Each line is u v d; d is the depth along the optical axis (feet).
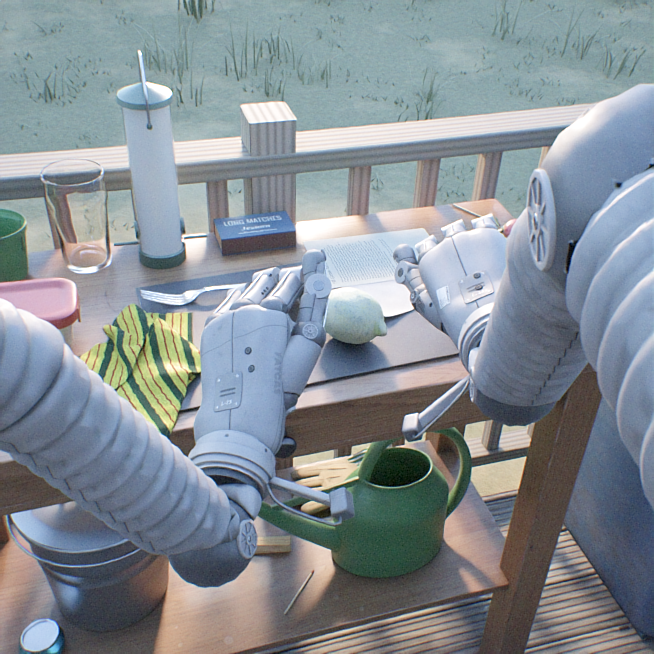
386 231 4.425
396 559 4.678
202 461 2.568
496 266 2.930
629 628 5.715
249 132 4.174
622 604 5.756
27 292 3.481
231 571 2.423
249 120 4.166
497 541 5.017
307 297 2.884
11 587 4.658
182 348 3.451
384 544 4.585
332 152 4.354
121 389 3.305
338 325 3.460
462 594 4.708
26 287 3.504
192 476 2.252
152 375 3.320
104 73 13.516
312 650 5.482
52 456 1.879
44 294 3.474
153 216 3.882
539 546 4.511
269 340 2.747
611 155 1.089
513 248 1.608
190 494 2.222
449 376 3.455
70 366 1.853
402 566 4.732
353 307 3.443
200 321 3.683
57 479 1.985
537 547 4.512
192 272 4.032
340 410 3.336
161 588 4.544
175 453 2.233
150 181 3.771
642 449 0.858
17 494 3.262
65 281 3.534
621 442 5.349
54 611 4.543
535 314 1.614
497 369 2.136
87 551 3.881
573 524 6.214
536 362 1.894
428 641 5.559
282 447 3.397
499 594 4.938
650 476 0.851
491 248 2.988
